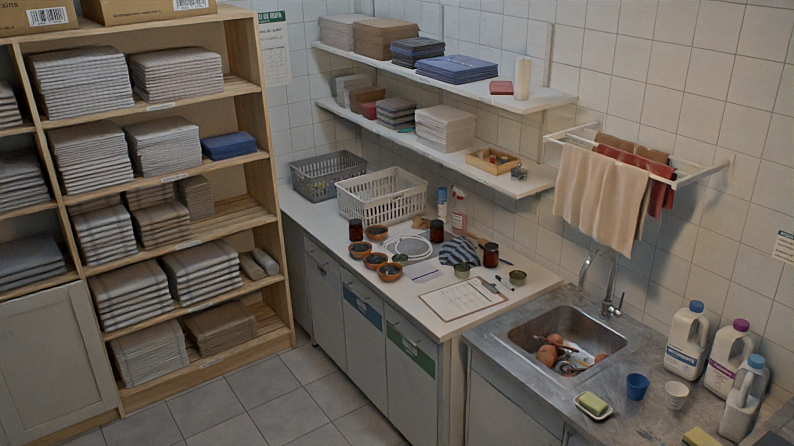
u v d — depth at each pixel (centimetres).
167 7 270.9
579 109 250.8
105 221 287.6
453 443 277.0
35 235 299.4
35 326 280.3
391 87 360.4
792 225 193.1
